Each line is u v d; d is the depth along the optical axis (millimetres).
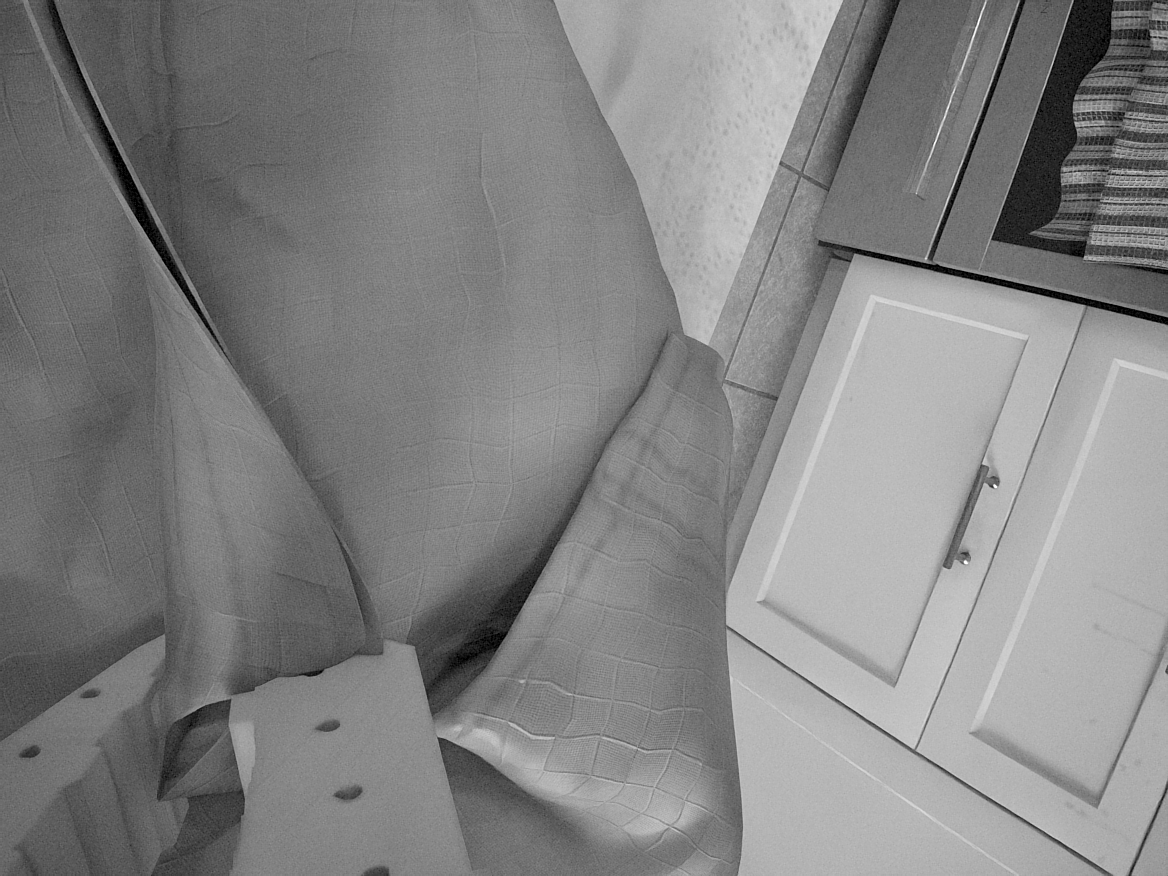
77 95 69
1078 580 1076
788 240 1507
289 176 106
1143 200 1018
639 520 114
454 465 111
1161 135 1023
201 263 97
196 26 92
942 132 1292
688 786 117
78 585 110
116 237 114
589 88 121
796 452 1401
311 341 111
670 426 117
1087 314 1142
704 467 123
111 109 73
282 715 85
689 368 118
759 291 1497
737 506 1576
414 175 113
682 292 167
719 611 129
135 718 89
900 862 1133
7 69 101
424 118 113
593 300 114
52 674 105
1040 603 1102
